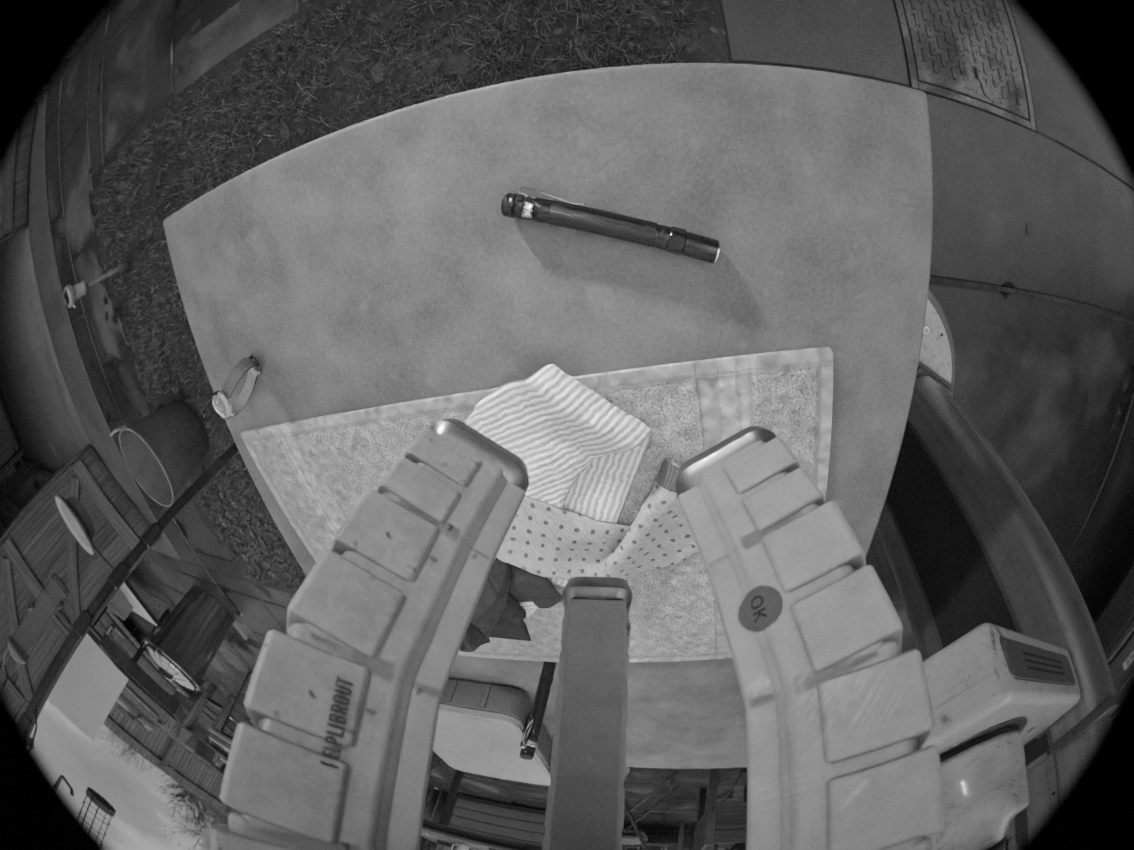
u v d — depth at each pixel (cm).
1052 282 75.8
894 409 28.6
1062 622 28.2
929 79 63.0
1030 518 41.2
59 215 118.3
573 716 9.4
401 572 6.5
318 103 92.2
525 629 47.4
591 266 28.0
